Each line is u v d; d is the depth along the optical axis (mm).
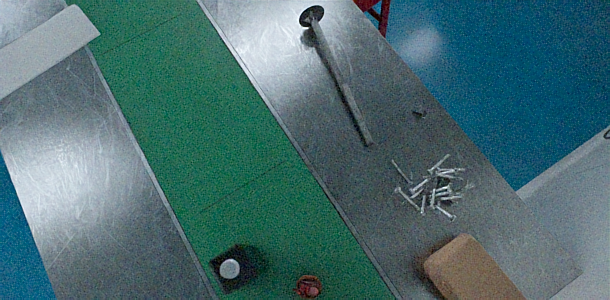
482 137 1486
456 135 670
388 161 656
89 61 737
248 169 654
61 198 646
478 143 1478
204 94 705
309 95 702
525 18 1670
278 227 620
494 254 600
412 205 620
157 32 755
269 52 736
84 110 702
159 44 745
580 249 675
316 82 711
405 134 672
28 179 659
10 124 695
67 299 591
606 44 1617
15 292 1327
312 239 612
